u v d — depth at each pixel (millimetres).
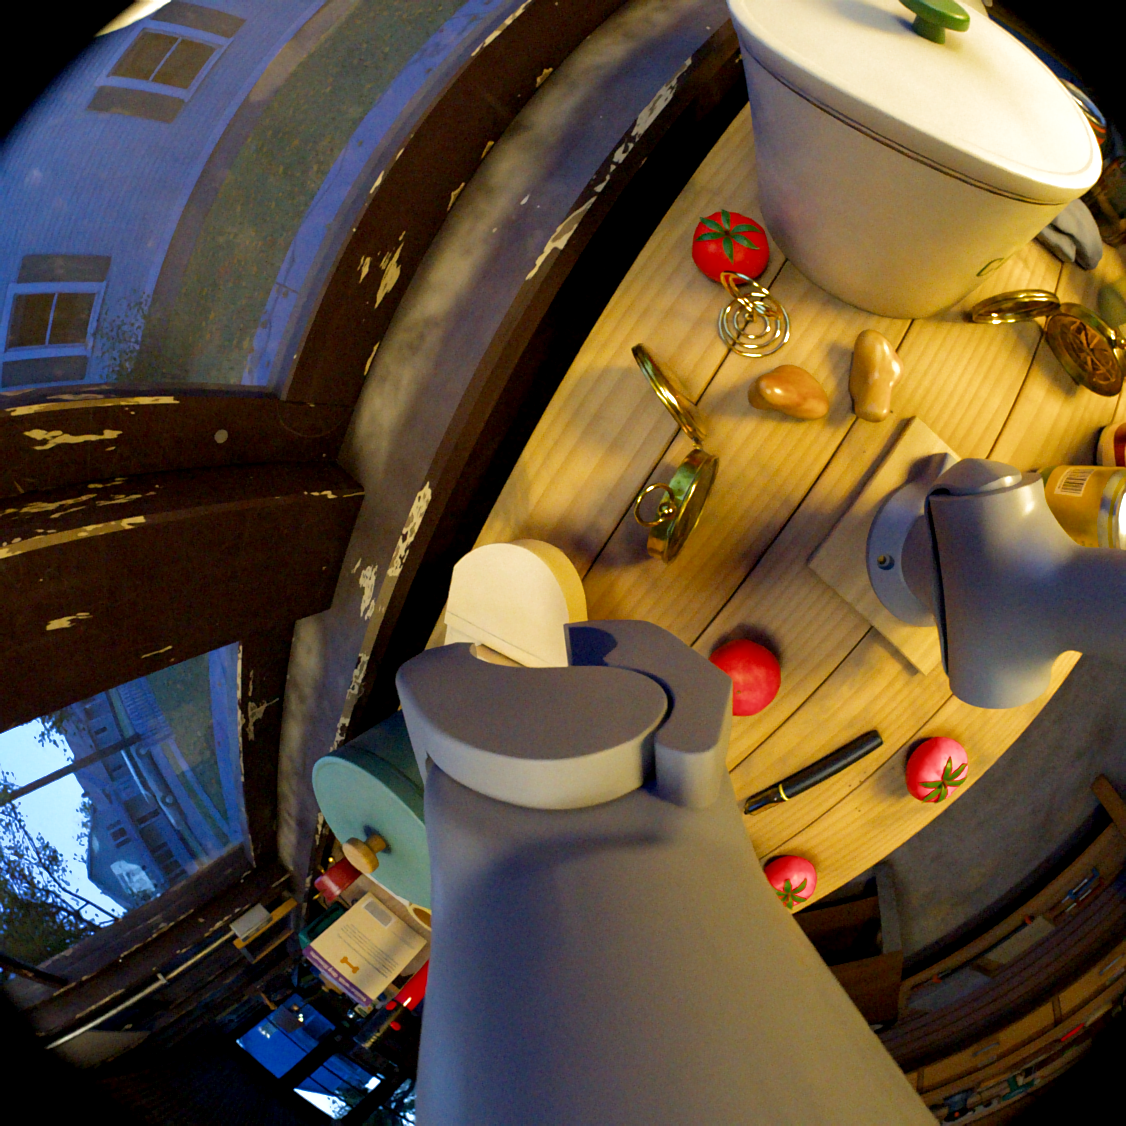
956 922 914
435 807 72
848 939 979
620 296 303
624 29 161
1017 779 807
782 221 205
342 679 408
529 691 95
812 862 328
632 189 298
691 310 286
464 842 63
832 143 101
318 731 459
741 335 277
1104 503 110
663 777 67
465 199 252
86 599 147
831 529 280
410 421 307
